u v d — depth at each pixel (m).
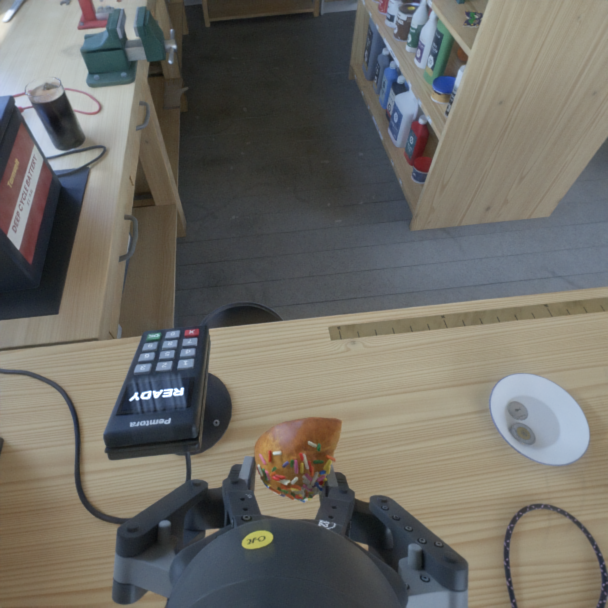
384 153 2.243
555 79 1.364
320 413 0.543
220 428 0.532
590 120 1.510
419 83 1.748
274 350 0.598
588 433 0.490
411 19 1.874
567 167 1.687
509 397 0.533
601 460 0.495
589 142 1.592
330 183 2.128
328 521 0.171
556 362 0.567
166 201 1.776
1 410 0.566
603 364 0.562
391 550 0.196
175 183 1.863
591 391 0.542
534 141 1.564
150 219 1.742
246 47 2.983
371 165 2.192
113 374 0.588
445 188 1.719
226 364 0.589
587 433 0.490
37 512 0.492
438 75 1.692
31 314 0.684
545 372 0.560
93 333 0.662
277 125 2.433
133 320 1.462
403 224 1.945
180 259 1.889
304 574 0.104
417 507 0.476
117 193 0.848
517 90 1.384
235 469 0.244
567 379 0.553
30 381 0.588
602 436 0.510
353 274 1.794
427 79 1.737
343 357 0.586
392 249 1.862
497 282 1.735
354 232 1.931
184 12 3.020
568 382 0.550
